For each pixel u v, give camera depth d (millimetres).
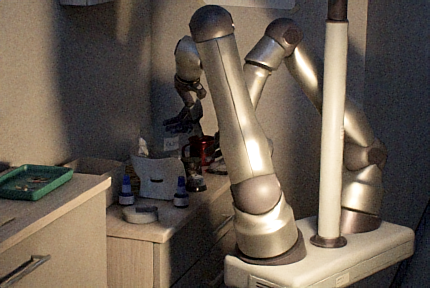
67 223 2082
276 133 3027
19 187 2123
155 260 2328
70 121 2612
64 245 2077
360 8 2851
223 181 2747
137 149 2849
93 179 2223
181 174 2606
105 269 2290
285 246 2119
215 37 2012
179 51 2309
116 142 2908
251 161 2045
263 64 2266
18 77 2334
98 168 2604
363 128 2353
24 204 2033
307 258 2164
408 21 3694
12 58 2300
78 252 2145
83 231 2160
